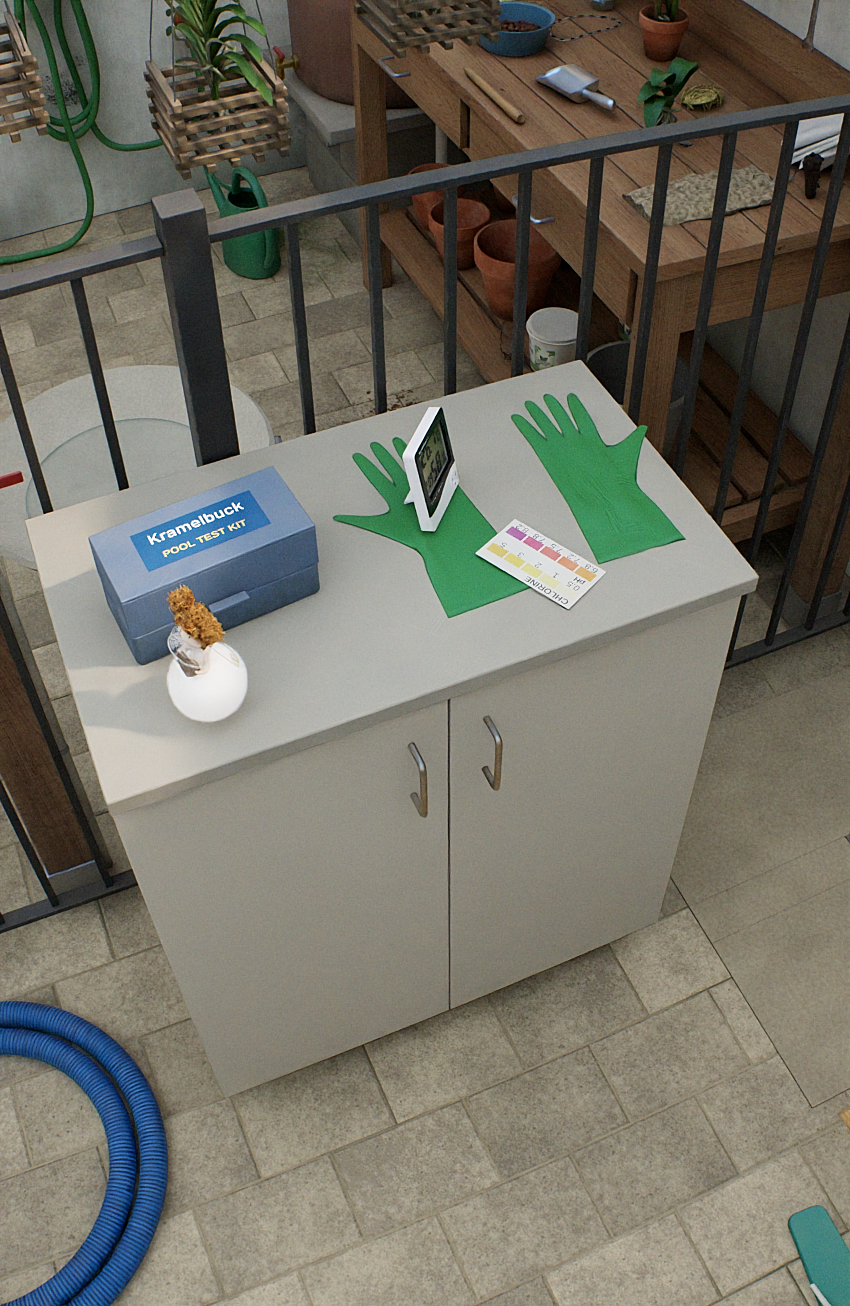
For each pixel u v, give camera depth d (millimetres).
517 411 1603
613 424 1588
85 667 1325
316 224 3629
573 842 1723
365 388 3111
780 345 2666
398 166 3346
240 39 1384
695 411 2690
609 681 1474
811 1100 1936
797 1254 1781
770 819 2288
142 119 3529
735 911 2164
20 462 1992
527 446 1558
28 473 1992
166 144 1525
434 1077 1973
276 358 3200
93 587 1401
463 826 1567
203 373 1447
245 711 1288
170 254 1317
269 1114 1929
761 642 2479
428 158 3367
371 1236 1806
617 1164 1878
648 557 1434
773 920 2152
